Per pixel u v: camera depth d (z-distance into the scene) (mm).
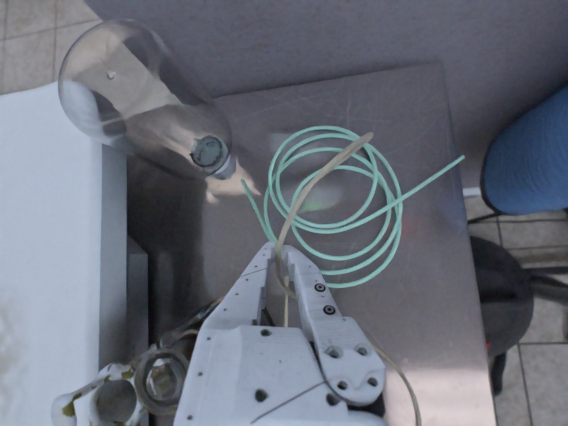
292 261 156
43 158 217
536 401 964
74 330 181
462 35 247
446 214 229
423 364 219
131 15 206
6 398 200
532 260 1016
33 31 1545
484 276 688
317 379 92
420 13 221
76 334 179
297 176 254
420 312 224
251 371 93
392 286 229
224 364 100
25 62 1528
